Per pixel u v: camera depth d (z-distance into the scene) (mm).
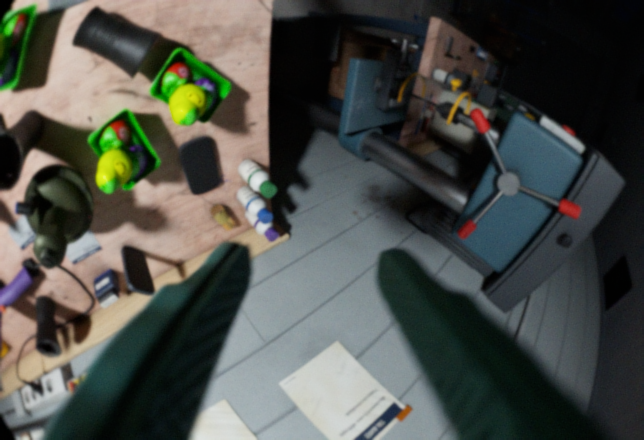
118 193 301
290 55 1069
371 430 316
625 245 1063
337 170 894
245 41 310
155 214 383
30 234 162
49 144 154
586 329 449
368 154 720
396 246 660
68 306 274
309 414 332
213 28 258
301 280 544
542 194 317
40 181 132
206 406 306
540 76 3656
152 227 391
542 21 2733
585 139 3189
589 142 3282
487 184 444
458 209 560
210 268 56
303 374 388
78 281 282
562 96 3420
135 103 247
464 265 630
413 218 749
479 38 2592
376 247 644
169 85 237
